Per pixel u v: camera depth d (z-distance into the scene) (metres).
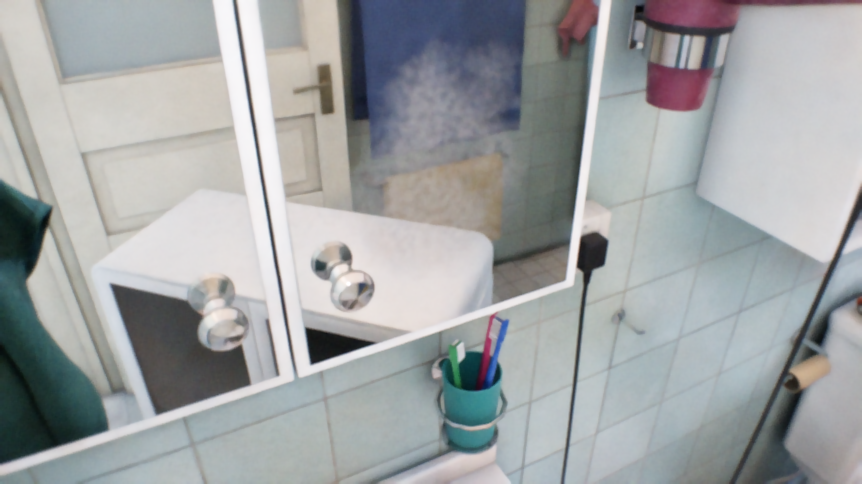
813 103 0.667
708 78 0.619
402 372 0.754
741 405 1.288
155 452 0.639
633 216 0.818
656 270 0.901
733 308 1.067
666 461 1.242
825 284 0.546
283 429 0.708
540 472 1.024
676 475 1.302
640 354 0.992
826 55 0.640
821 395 1.310
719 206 0.821
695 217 0.885
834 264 0.534
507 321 0.627
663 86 0.628
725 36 0.592
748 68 0.729
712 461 1.362
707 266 0.962
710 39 0.585
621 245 0.835
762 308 1.121
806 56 0.660
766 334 1.181
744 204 0.784
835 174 0.664
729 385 1.211
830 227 0.684
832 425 1.301
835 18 0.621
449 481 0.874
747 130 0.753
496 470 0.893
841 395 1.264
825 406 1.307
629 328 0.941
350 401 0.736
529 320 0.819
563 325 0.859
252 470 0.716
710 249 0.943
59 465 0.592
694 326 1.032
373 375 0.733
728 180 0.797
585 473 1.100
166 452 0.646
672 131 0.775
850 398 1.246
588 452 1.068
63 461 0.592
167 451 0.646
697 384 1.141
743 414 1.317
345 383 0.718
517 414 0.910
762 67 0.712
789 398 1.405
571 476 1.081
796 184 0.710
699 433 1.253
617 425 1.070
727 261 0.984
